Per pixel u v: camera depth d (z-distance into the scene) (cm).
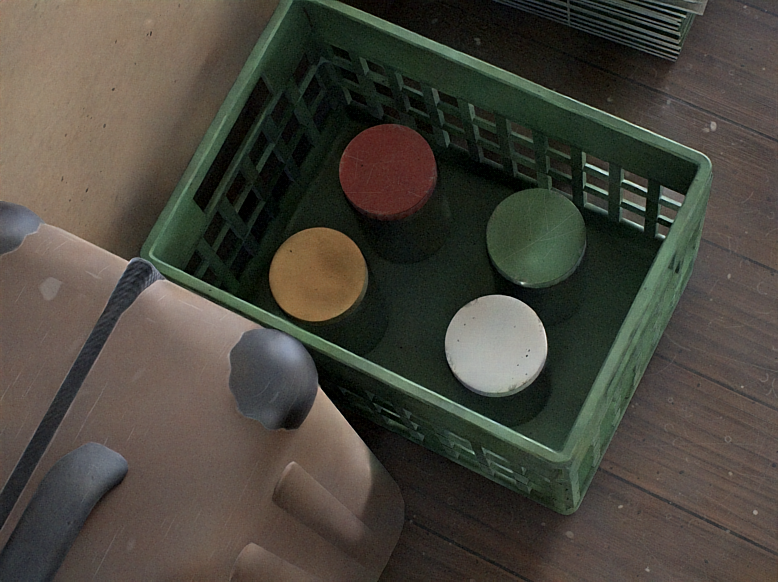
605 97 135.4
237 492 77.0
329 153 135.9
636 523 125.0
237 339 78.4
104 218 109.2
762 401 126.3
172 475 76.5
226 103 111.6
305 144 135.5
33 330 79.7
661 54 135.2
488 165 129.8
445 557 126.4
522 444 101.8
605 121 107.2
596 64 136.4
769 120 132.8
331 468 89.6
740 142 132.6
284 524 84.9
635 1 129.0
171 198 110.1
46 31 91.3
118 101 103.5
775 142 132.2
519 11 138.8
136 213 113.8
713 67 134.8
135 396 77.9
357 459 97.2
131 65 103.0
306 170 133.0
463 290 130.9
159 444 77.1
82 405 78.2
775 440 125.3
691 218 106.1
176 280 108.4
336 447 89.3
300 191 133.9
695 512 124.6
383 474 110.3
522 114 114.2
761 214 130.6
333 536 96.5
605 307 128.8
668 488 125.4
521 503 126.7
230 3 113.1
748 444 125.5
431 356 129.7
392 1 140.4
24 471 77.6
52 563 73.4
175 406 77.5
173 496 76.2
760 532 123.4
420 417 115.3
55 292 80.1
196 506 76.2
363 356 130.5
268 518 81.2
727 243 130.3
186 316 79.1
